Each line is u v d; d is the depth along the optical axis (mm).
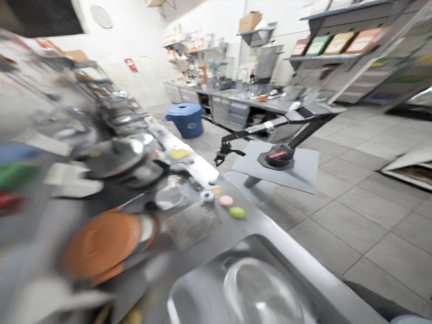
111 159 458
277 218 1065
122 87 3212
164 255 430
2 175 213
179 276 385
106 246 331
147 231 430
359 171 1326
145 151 537
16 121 541
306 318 426
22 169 242
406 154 1307
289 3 998
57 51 1615
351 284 607
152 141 916
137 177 513
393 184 1177
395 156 1423
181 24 1910
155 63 3084
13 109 572
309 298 458
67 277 342
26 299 211
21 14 1176
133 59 2841
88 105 1621
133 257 436
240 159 736
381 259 808
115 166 443
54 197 217
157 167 635
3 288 119
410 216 969
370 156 1463
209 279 526
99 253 321
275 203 1166
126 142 551
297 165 653
